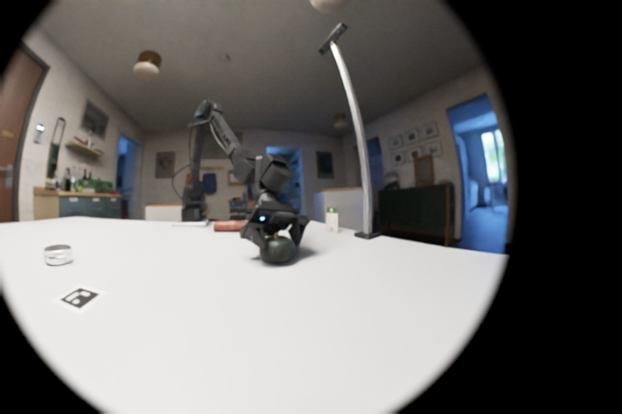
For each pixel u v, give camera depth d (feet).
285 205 1.143
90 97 4.677
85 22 1.968
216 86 6.975
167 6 2.657
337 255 0.982
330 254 1.022
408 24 2.226
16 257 0.329
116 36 3.050
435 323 0.187
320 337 0.332
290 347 0.314
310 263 0.917
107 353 0.196
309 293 0.590
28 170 2.146
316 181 12.765
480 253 0.306
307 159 12.803
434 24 1.611
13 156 1.548
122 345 0.246
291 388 0.182
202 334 0.371
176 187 11.088
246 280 0.758
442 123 4.551
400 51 3.457
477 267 0.248
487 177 6.642
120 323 0.330
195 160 2.441
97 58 3.564
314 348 0.295
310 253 1.096
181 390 0.166
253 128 12.238
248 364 0.264
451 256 0.463
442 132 4.651
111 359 0.183
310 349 0.294
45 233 0.939
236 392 0.179
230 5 2.984
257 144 12.258
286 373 0.227
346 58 4.726
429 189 4.902
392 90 5.909
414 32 2.379
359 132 1.350
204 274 0.818
